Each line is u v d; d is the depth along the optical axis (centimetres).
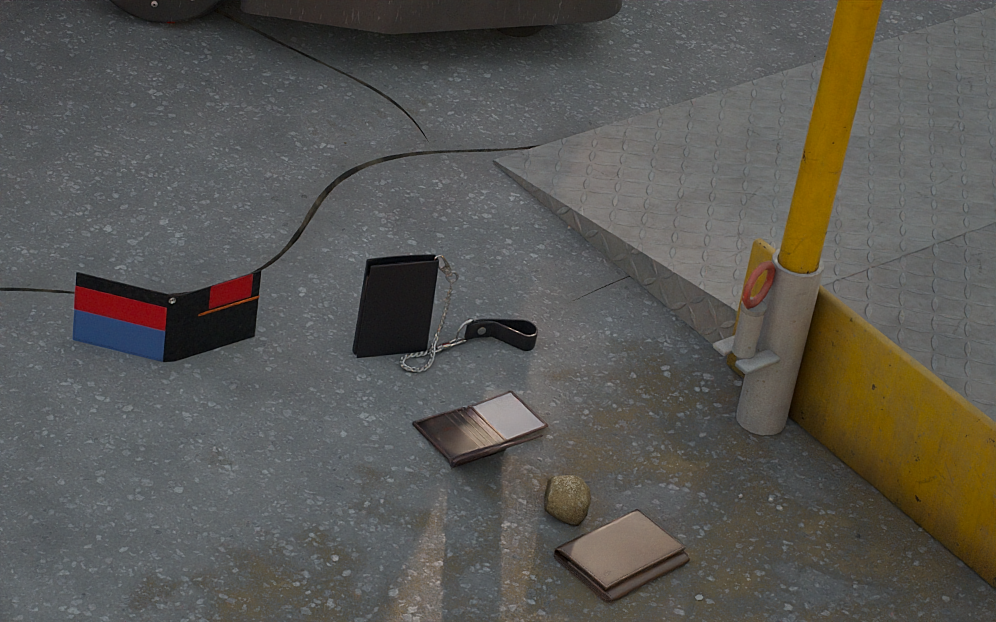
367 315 289.5
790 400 290.4
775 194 321.3
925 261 309.8
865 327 280.8
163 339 286.0
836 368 285.7
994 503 272.7
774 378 286.8
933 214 319.0
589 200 317.8
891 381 279.6
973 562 277.4
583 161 326.2
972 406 272.3
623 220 314.1
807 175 273.8
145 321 285.2
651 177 323.5
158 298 283.2
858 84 267.7
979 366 295.3
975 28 364.6
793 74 349.6
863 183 324.8
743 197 320.3
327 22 333.4
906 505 283.0
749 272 292.4
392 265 286.6
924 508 280.9
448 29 336.1
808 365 289.0
